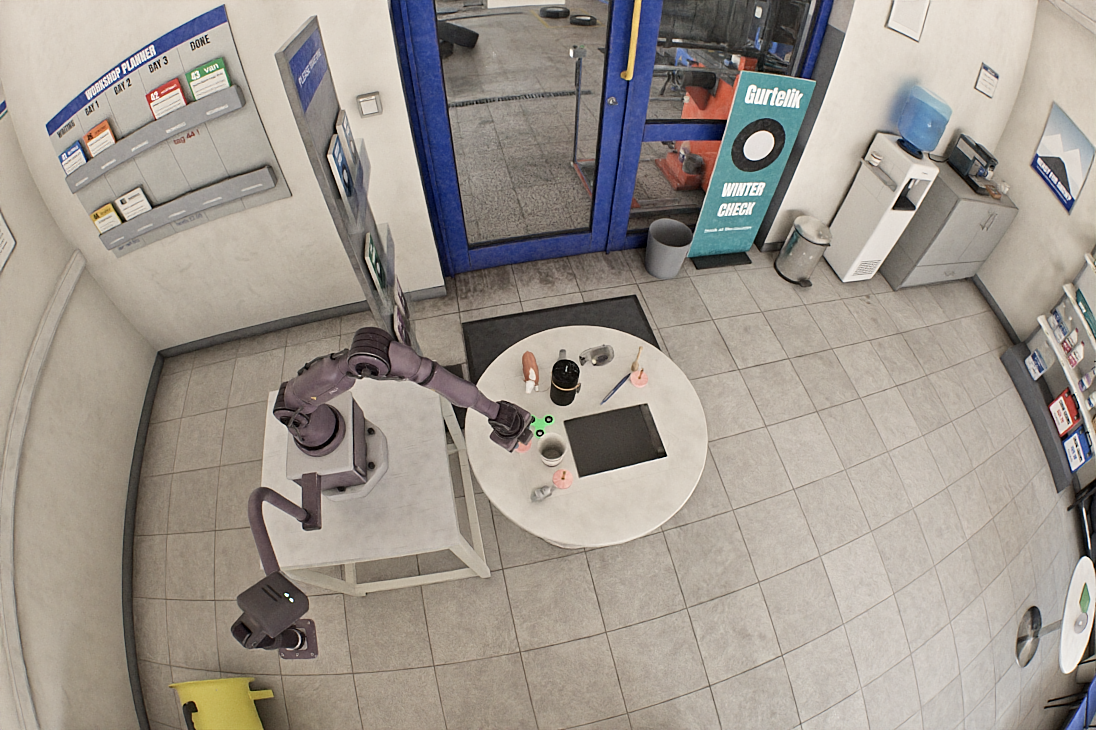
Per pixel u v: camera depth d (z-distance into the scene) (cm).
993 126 181.6
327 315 229.9
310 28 74.4
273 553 58.0
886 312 242.1
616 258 258.2
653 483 109.3
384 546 100.2
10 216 78.3
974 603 139.7
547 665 145.1
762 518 175.0
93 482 138.2
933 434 194.2
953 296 255.6
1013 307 227.6
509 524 175.2
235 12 94.5
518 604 157.8
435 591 159.5
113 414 163.8
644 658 146.0
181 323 201.8
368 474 105.5
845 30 139.2
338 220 95.6
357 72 131.5
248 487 178.8
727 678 139.7
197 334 212.4
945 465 183.7
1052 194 154.7
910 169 174.6
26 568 72.3
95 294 155.2
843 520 172.3
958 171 196.6
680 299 241.4
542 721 133.2
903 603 147.8
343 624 149.9
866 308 243.0
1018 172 184.9
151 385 200.7
